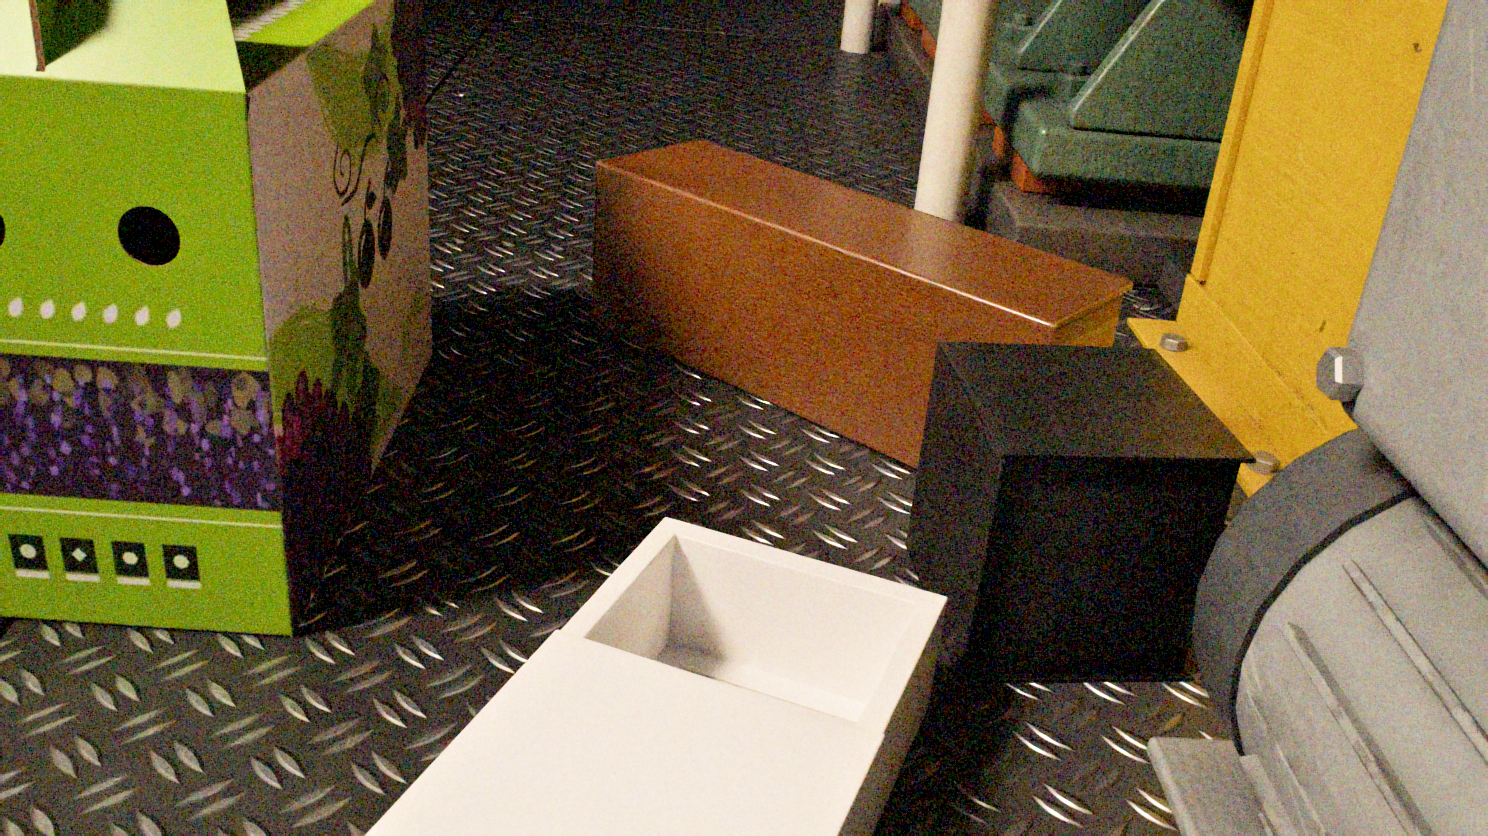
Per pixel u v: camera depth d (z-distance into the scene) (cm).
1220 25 108.3
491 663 61.1
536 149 135.4
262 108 52.0
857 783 46.7
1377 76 77.6
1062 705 61.9
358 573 66.5
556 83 161.3
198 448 56.8
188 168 51.3
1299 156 87.2
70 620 60.8
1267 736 42.6
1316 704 41.2
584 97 156.3
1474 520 35.5
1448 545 40.1
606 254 93.6
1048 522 59.6
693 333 90.2
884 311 79.0
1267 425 88.5
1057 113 116.6
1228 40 108.8
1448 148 37.8
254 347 54.8
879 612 58.2
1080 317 75.2
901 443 81.1
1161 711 62.1
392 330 77.3
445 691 59.0
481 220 114.8
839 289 80.8
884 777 52.6
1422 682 37.9
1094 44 131.2
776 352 85.7
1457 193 37.2
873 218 85.4
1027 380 64.3
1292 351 86.6
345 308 66.5
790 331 84.4
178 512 58.3
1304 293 85.4
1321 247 83.4
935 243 82.0
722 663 62.2
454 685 59.5
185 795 52.0
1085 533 60.1
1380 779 36.7
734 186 88.9
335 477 66.8
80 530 58.6
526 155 133.3
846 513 75.9
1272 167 91.2
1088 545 60.4
